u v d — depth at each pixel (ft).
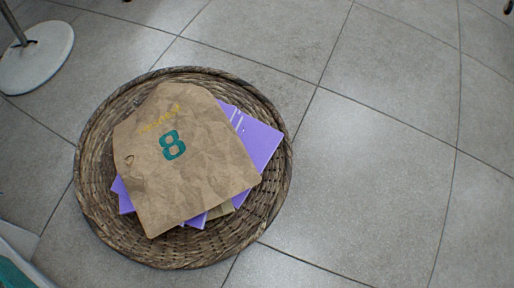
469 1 3.341
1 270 0.964
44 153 2.103
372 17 2.919
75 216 1.903
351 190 2.080
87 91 2.377
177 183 1.712
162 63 2.522
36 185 1.979
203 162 1.731
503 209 2.015
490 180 2.135
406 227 1.962
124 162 1.696
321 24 2.810
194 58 2.554
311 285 1.785
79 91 2.376
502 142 2.314
